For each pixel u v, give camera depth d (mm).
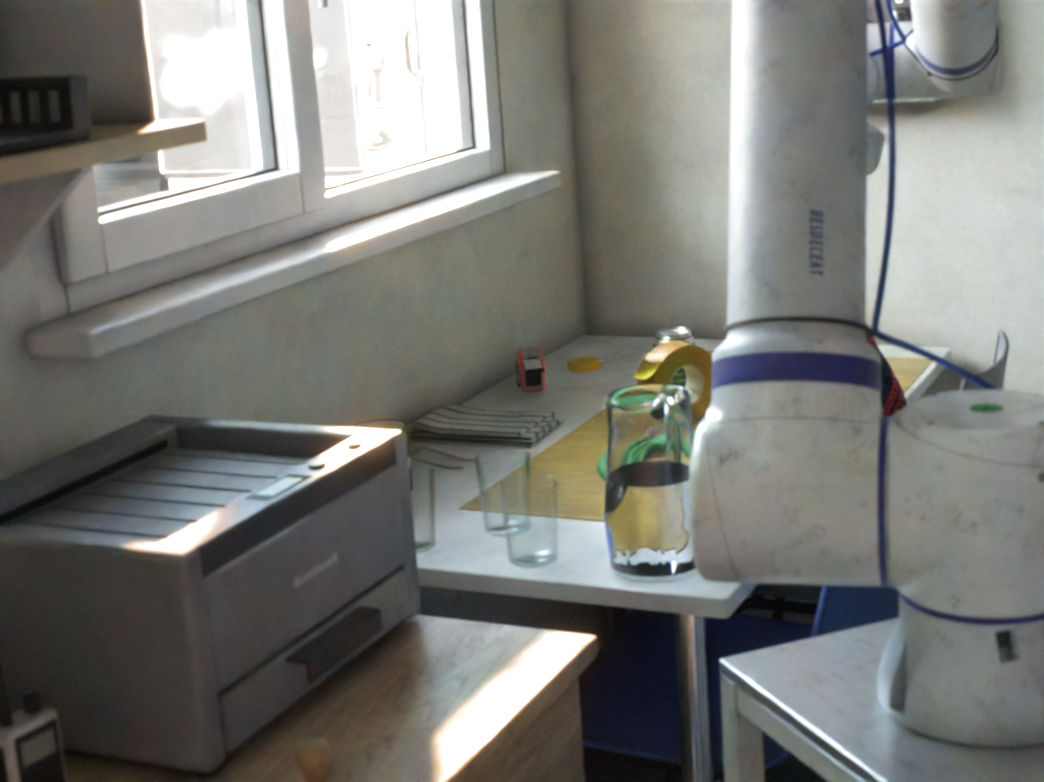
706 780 2030
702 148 3090
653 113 3114
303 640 1676
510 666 1756
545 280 3103
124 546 1529
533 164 3035
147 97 1735
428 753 1576
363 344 2530
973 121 2871
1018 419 1487
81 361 1961
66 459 1833
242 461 1879
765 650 1743
